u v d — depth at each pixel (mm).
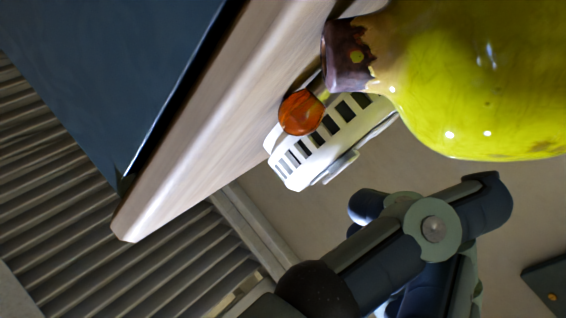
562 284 483
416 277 108
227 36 188
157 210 279
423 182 542
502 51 150
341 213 635
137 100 240
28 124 749
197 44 200
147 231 308
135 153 262
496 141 168
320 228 670
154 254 746
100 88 256
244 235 769
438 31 160
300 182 311
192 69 213
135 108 244
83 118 279
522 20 147
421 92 172
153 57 219
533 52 148
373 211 148
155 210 279
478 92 157
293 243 717
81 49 251
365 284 100
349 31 177
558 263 477
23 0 265
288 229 711
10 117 734
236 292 877
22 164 712
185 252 767
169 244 762
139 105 241
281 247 720
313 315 95
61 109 311
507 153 175
